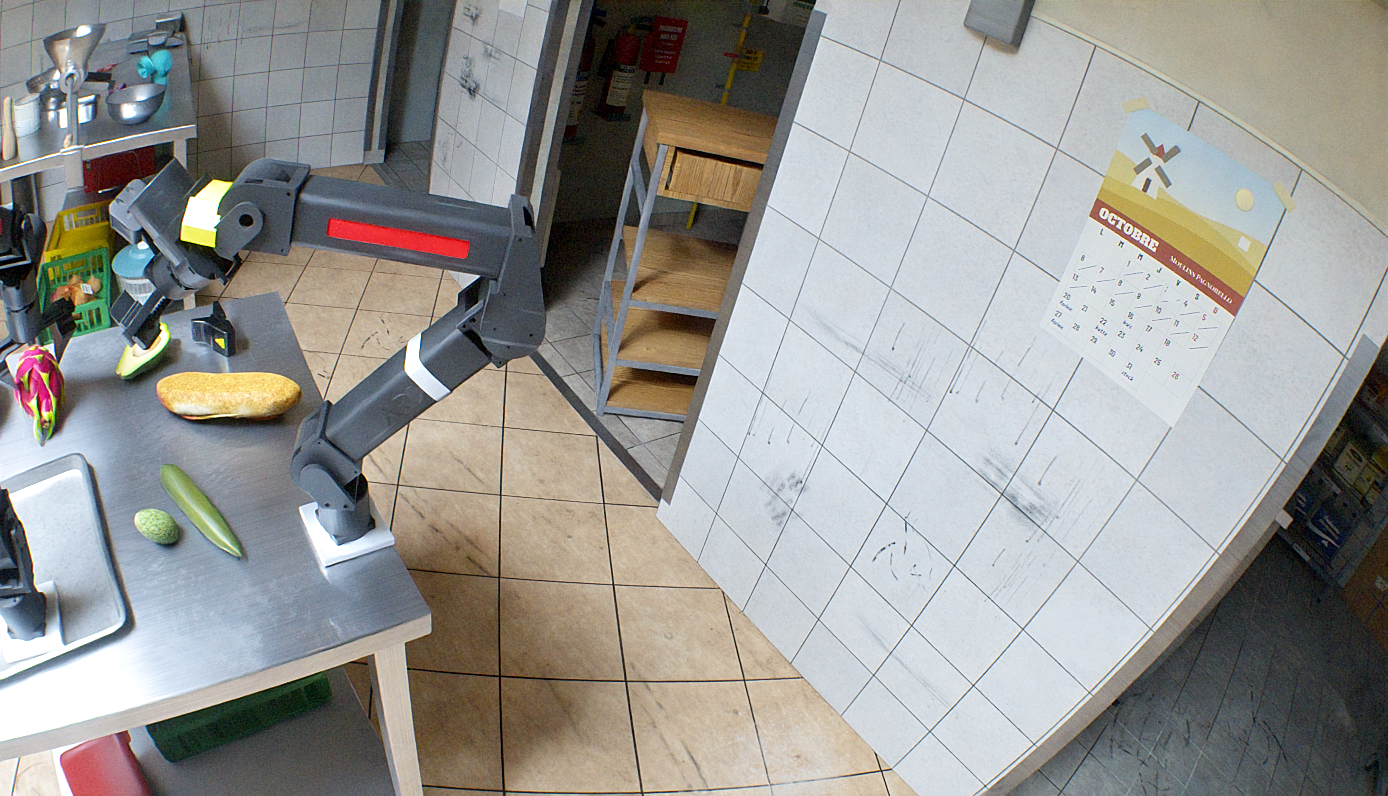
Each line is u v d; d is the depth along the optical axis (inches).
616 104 121.52
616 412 97.81
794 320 63.22
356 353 95.31
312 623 26.08
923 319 53.19
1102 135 38.80
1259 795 64.06
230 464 31.04
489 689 62.14
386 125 144.85
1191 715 75.53
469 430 89.30
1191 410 38.07
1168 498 40.22
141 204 18.15
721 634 74.19
